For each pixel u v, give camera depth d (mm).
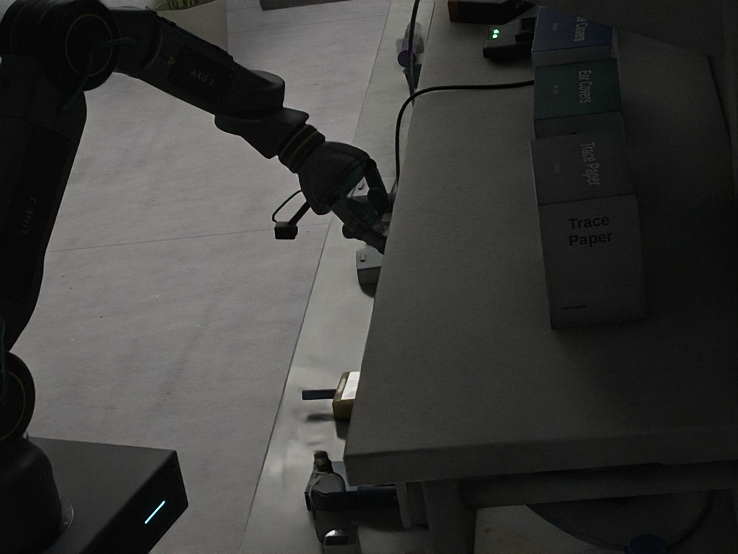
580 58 1532
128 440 3983
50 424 4111
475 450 1138
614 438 1124
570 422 1145
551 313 1261
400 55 3235
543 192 1244
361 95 5935
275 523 1890
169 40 1969
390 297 1358
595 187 1238
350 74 6160
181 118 6001
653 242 1377
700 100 1646
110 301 4700
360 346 2242
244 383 4151
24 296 1848
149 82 1974
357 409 1204
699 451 1123
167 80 1988
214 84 2041
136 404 4137
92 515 1924
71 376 4324
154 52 1951
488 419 1164
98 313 4641
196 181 5426
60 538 1890
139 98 6275
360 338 2263
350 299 2374
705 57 1754
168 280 4768
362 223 2070
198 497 3710
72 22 1834
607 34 1547
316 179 2083
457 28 1968
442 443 1145
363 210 2126
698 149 1537
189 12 6246
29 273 1850
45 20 1831
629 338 1238
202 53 2012
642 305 1255
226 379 4184
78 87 1852
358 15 6813
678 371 1184
